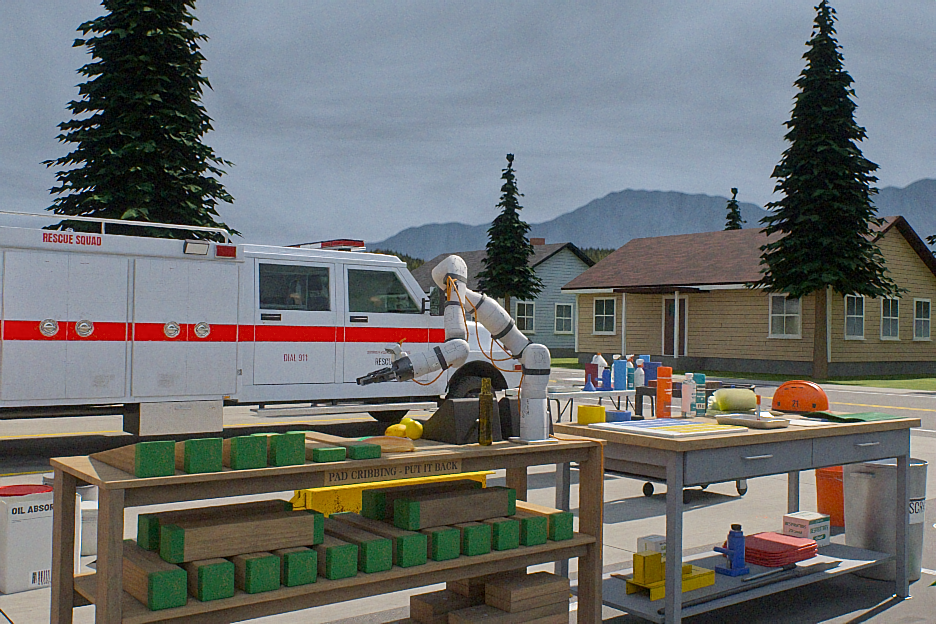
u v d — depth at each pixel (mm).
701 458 3491
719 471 3557
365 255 10304
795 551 4355
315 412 9618
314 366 9794
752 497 7179
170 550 2489
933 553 5415
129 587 2511
